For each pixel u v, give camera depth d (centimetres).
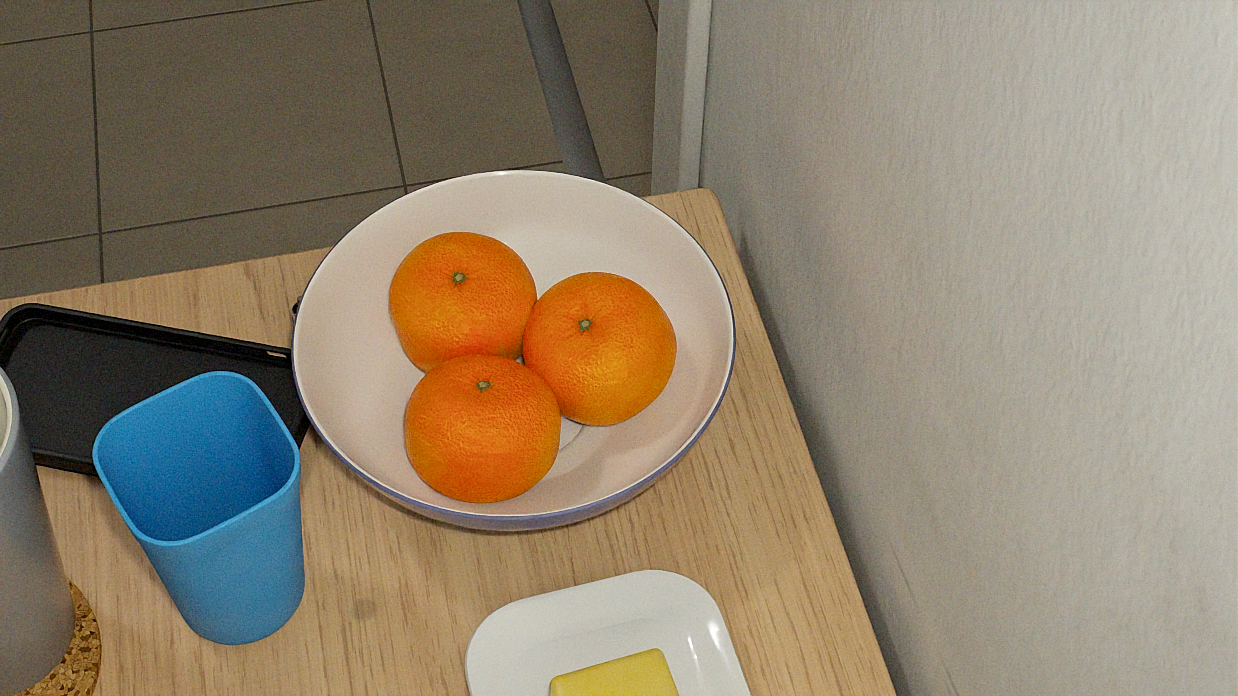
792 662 63.9
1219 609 39.2
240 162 182.9
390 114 187.8
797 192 69.8
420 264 67.9
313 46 194.7
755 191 76.9
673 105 86.1
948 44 50.2
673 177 89.4
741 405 71.5
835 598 65.7
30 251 174.4
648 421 68.3
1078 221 43.3
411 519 67.7
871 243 61.0
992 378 51.3
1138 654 44.1
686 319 69.9
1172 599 41.6
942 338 55.1
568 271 72.8
